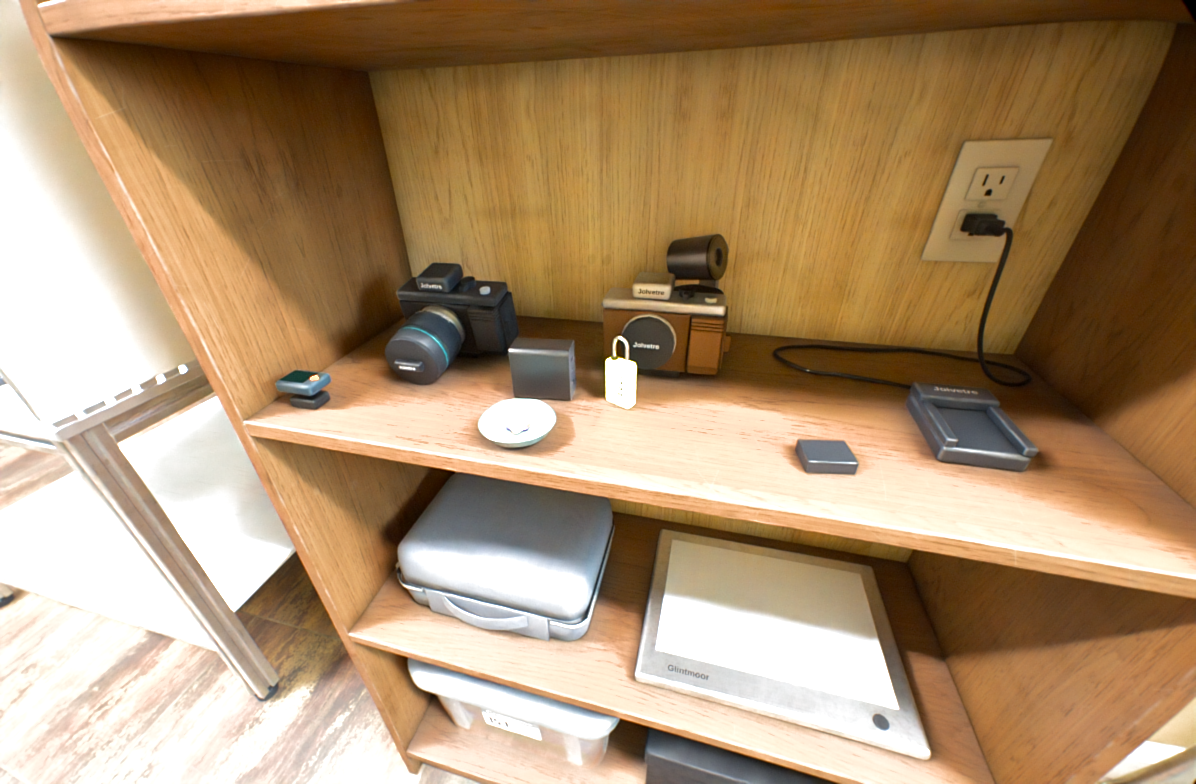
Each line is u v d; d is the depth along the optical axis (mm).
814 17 322
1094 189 451
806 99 472
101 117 336
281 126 467
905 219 501
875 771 504
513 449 412
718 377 512
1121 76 410
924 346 561
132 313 677
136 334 684
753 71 471
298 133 487
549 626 613
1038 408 444
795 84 468
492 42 375
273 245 474
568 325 648
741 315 601
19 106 548
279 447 508
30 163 563
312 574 588
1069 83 420
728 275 580
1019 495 348
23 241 566
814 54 453
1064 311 474
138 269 677
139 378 694
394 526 731
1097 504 339
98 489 699
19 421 635
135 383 690
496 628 615
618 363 447
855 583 674
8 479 1689
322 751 932
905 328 557
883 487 358
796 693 551
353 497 632
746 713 553
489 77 537
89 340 635
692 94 494
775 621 627
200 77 394
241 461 1360
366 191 589
